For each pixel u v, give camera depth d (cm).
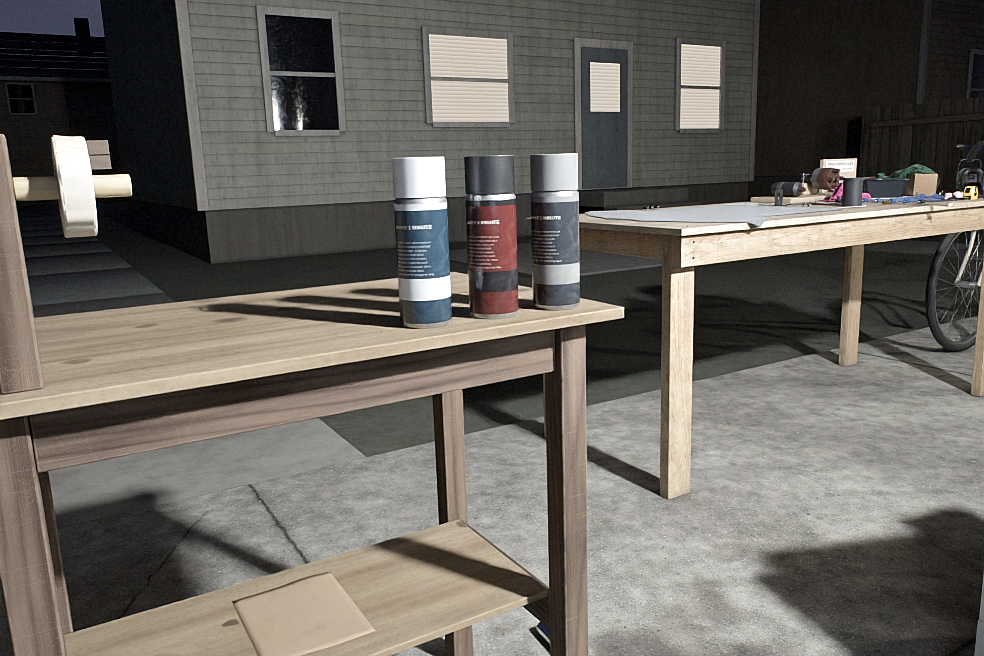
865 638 157.4
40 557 76.5
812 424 284.5
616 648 156.8
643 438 275.8
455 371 99.6
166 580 189.2
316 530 213.1
